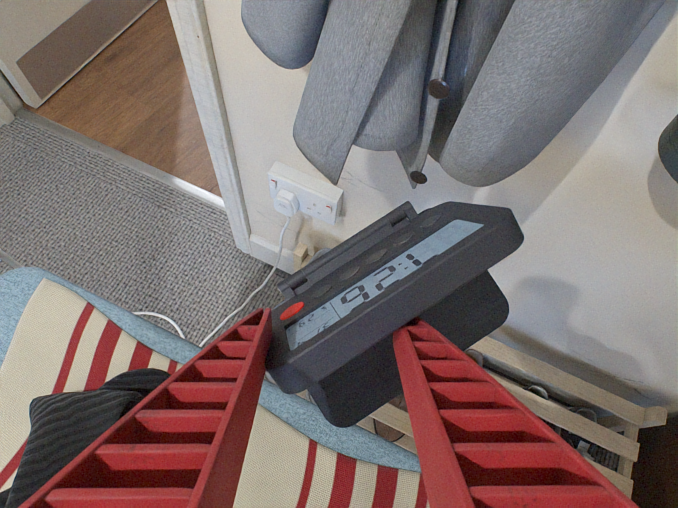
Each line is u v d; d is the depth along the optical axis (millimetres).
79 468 91
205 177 1443
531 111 362
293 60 486
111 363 357
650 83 474
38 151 1434
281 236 1047
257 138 861
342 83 410
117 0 1576
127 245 1327
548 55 319
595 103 518
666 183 564
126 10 1629
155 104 1546
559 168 615
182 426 108
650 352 888
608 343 927
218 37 687
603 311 843
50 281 380
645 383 997
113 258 1307
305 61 500
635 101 496
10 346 356
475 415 109
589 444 1040
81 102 1525
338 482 335
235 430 111
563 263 778
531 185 662
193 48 709
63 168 1416
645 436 1083
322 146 482
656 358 896
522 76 337
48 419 313
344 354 151
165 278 1294
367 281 179
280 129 808
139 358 360
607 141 551
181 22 673
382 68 365
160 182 1422
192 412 109
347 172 828
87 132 1478
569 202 658
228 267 1323
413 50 375
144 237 1341
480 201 738
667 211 598
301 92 708
